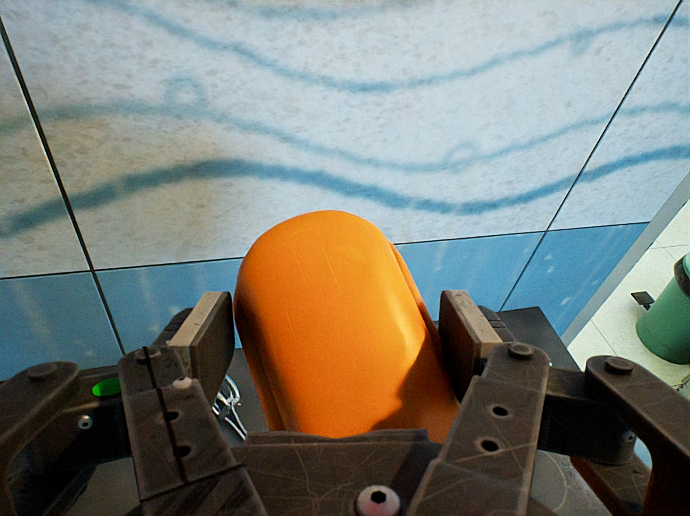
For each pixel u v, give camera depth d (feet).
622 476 0.309
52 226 1.147
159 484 0.195
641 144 1.482
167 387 0.263
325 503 0.211
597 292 2.145
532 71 1.181
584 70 1.220
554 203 1.583
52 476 0.306
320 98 1.085
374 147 1.225
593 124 1.367
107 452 0.314
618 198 1.655
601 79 1.256
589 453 0.319
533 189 1.504
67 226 1.158
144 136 1.042
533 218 1.612
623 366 0.310
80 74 0.918
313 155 1.194
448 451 0.215
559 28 1.114
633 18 1.146
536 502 0.215
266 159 1.166
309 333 0.415
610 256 1.924
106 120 0.995
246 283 0.441
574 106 1.299
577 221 1.691
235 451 0.243
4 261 1.184
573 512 1.459
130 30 0.885
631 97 1.329
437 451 0.243
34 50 0.868
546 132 1.342
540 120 1.304
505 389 0.263
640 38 1.194
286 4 0.922
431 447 0.247
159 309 1.458
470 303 0.430
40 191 1.073
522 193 1.505
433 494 0.180
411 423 0.388
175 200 1.184
